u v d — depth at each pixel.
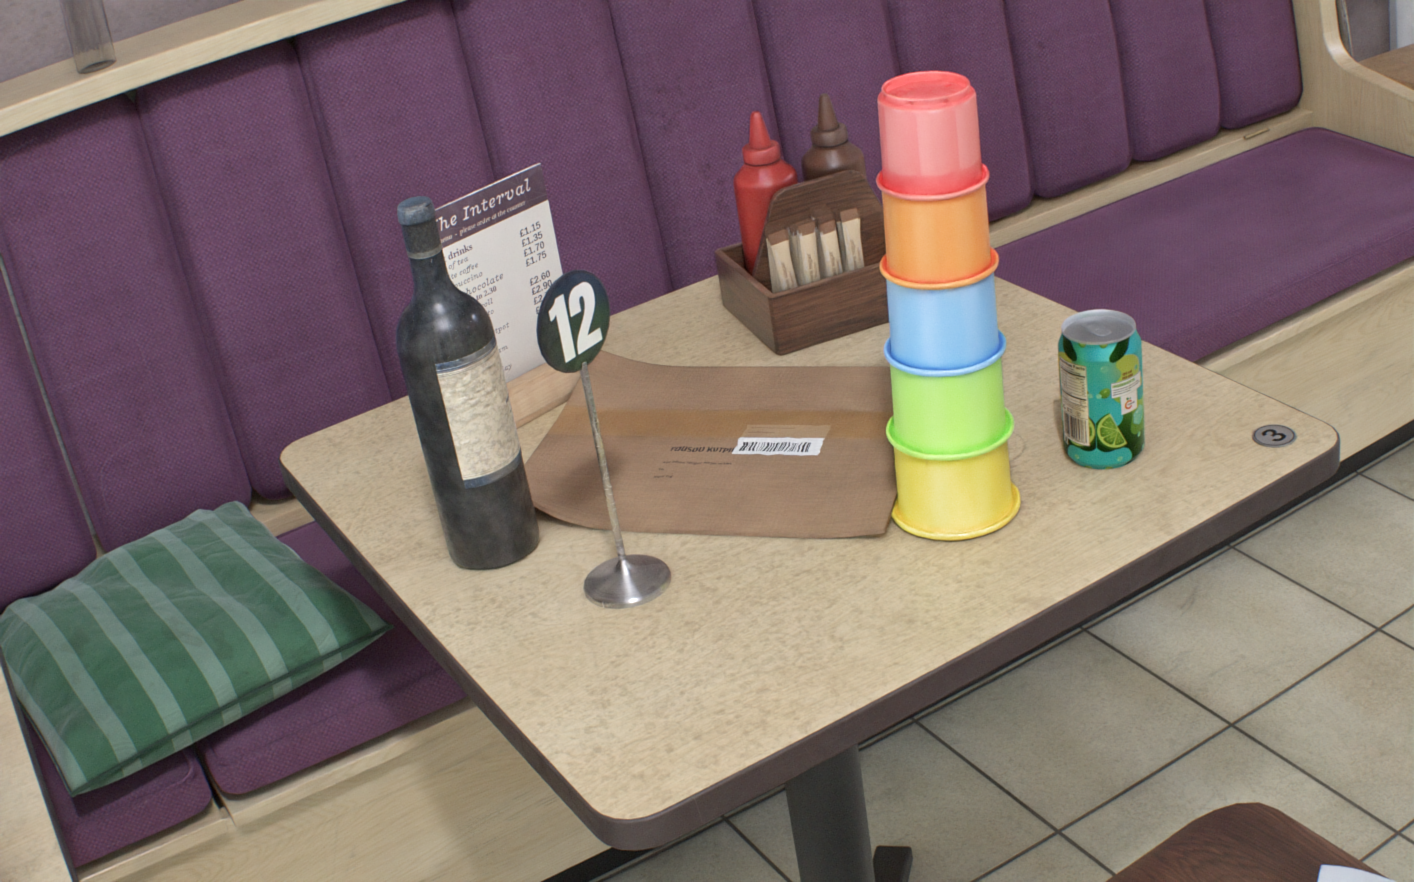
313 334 2.050
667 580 1.320
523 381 1.590
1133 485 1.351
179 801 1.668
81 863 1.629
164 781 1.671
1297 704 2.207
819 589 1.289
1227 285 2.292
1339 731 2.144
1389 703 2.173
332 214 2.047
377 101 2.015
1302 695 2.221
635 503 1.428
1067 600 1.233
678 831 1.105
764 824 2.168
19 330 1.883
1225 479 1.339
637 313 1.769
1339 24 2.789
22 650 1.720
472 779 1.890
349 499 1.511
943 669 1.186
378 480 1.535
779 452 1.469
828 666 1.204
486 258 1.540
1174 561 1.285
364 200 2.044
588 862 2.103
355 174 2.032
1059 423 1.453
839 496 1.391
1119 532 1.296
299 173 1.993
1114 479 1.363
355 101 2.003
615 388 1.612
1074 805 2.111
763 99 2.289
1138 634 2.399
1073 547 1.288
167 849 1.683
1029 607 1.230
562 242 2.197
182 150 1.916
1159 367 1.515
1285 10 2.740
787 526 1.364
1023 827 2.091
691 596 1.305
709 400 1.570
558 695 1.217
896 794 2.182
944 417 1.275
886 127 1.193
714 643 1.247
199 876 1.743
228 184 1.955
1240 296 2.270
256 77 1.943
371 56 2.001
